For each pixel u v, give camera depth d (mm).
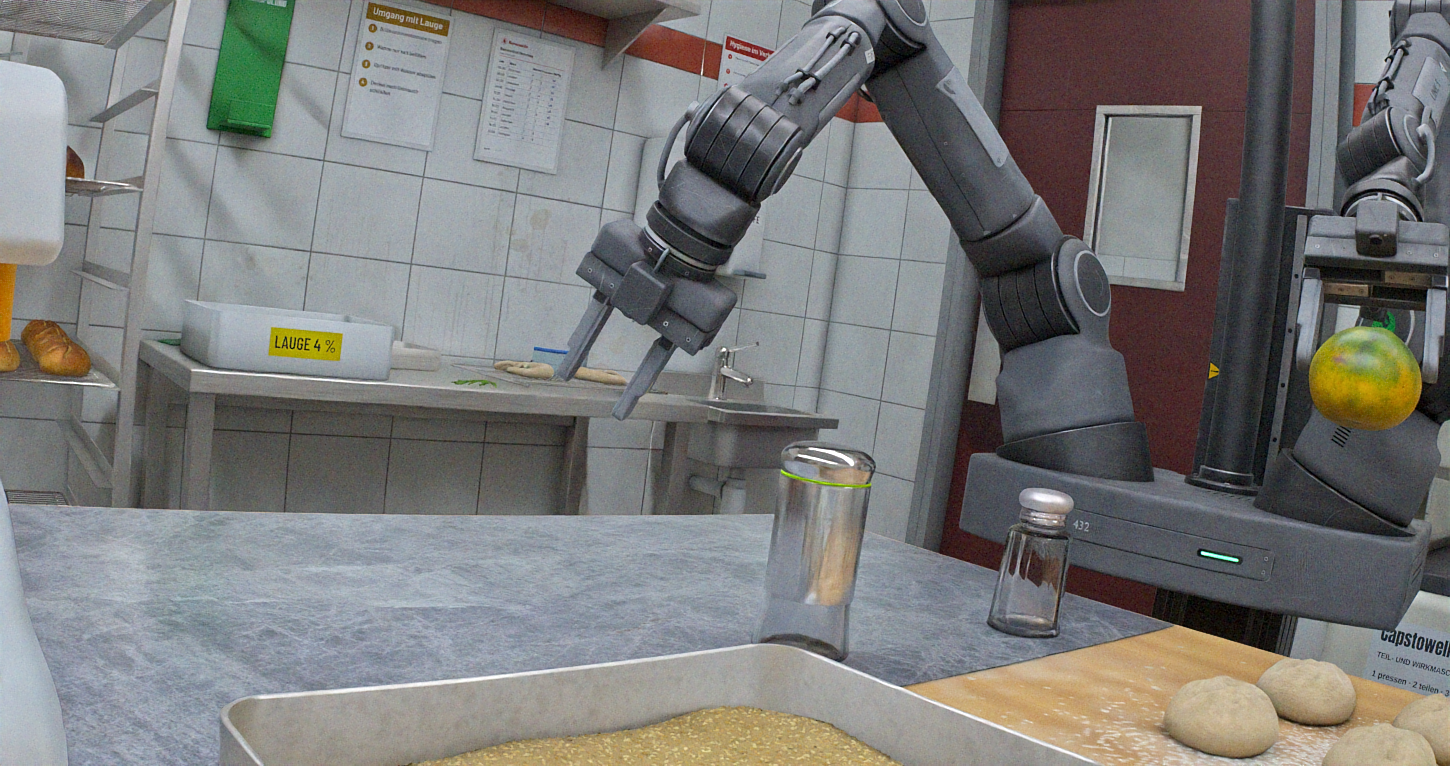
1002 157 1071
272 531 736
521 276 2730
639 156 2895
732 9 3013
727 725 442
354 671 505
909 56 1060
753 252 3064
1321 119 2150
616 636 632
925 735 434
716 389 3087
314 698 346
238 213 2262
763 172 798
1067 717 581
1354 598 849
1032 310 1107
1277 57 1045
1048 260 1094
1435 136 800
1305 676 595
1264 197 1056
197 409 1823
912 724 439
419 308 2571
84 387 2093
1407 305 699
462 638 584
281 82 2275
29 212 189
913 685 615
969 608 810
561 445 2874
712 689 470
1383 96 788
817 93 863
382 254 2493
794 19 3157
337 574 662
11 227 185
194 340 1921
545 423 2759
